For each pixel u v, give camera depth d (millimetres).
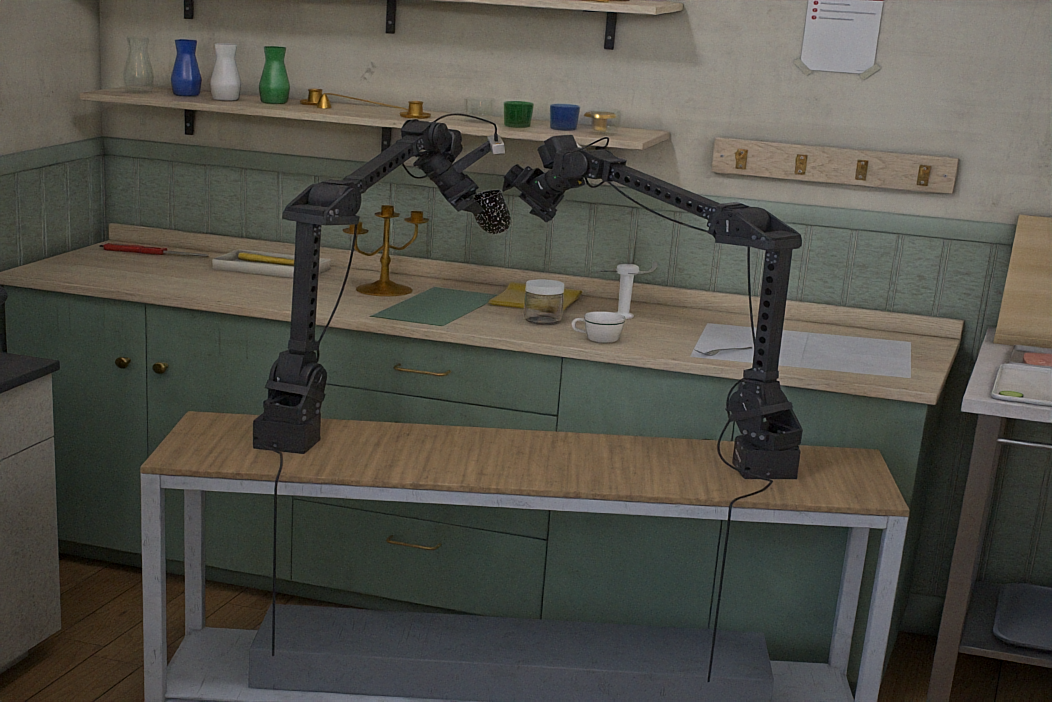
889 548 2829
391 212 3597
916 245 3454
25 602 3245
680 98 3514
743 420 2928
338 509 3580
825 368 3195
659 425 3273
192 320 3540
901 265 3478
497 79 3630
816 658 3331
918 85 3349
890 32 3333
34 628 3293
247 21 3775
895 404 3104
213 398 3588
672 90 3514
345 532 3594
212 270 3784
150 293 3537
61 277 3645
